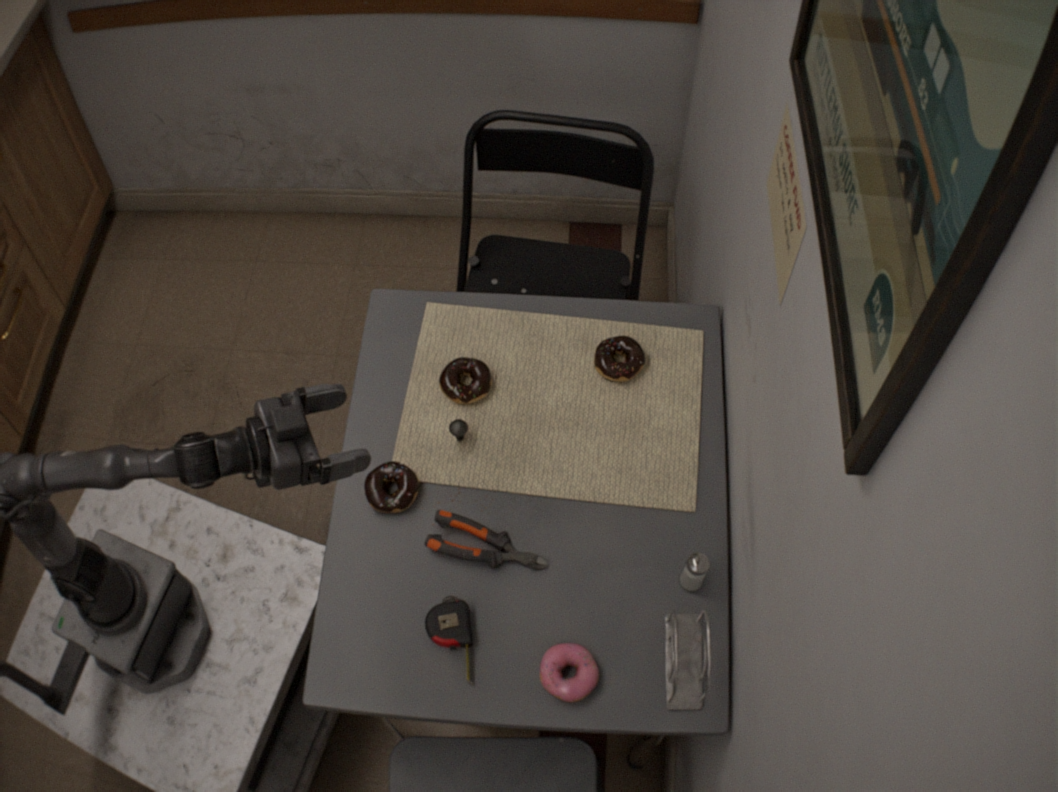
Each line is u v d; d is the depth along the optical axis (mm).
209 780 1451
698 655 1374
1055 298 468
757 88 1421
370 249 2734
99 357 2552
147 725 1498
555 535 1485
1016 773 437
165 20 2187
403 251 2728
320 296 2649
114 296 2665
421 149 2582
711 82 1960
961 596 573
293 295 2652
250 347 2563
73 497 2322
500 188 2697
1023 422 504
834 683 845
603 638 1396
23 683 1232
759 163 1399
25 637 1571
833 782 798
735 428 1520
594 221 2769
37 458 1031
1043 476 471
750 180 1474
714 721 1323
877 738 699
